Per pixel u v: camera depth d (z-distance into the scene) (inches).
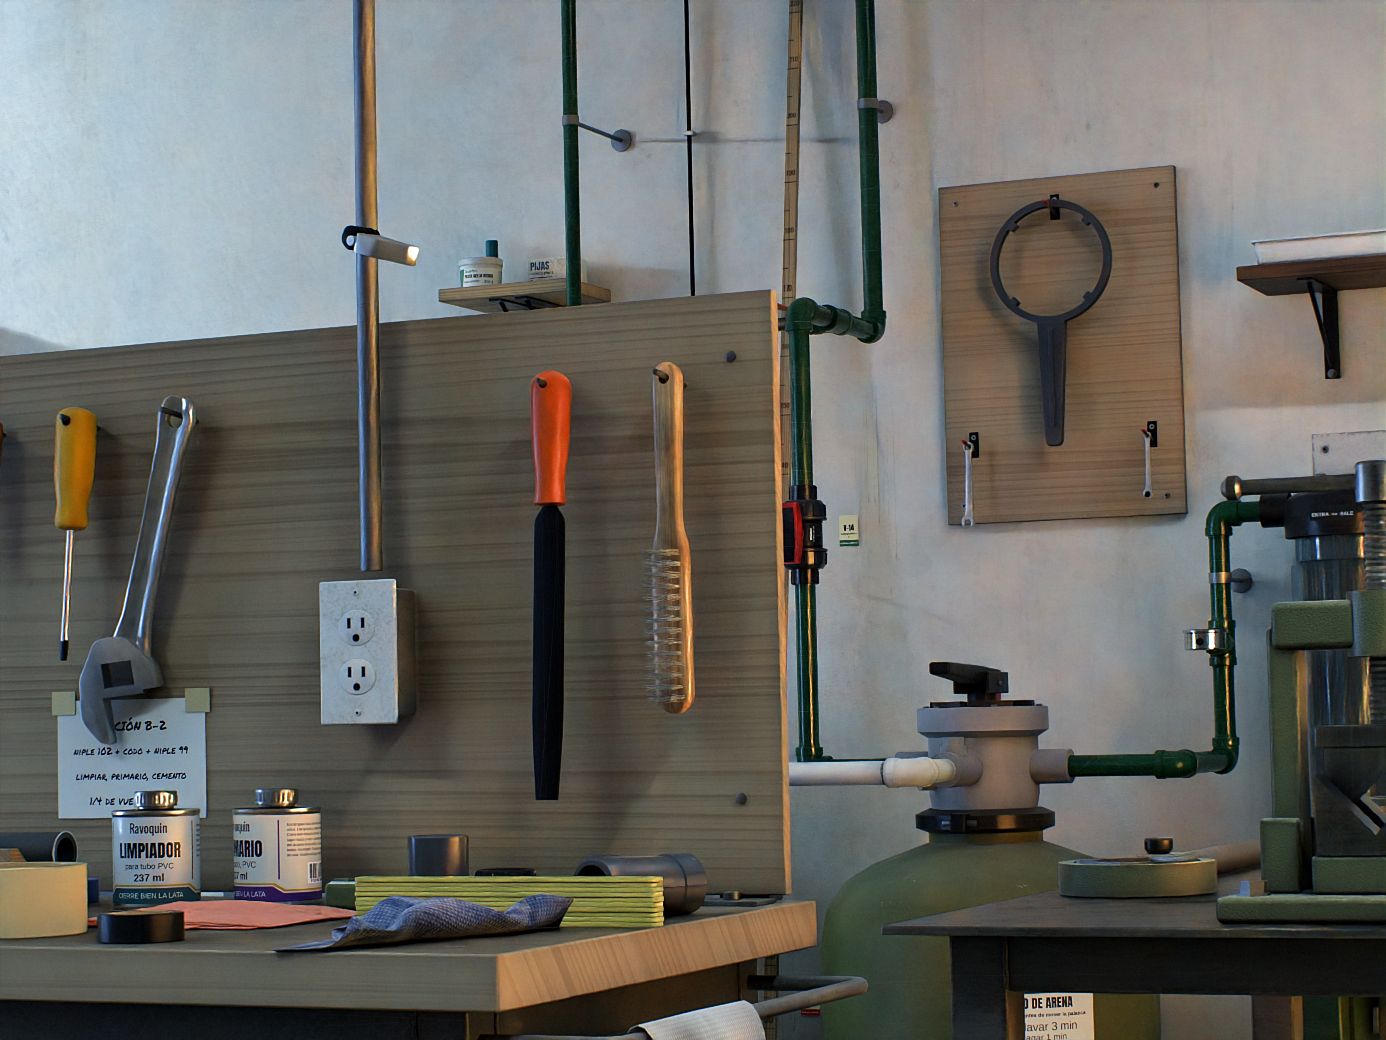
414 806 94.62
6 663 101.45
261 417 97.74
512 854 93.10
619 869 82.48
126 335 221.02
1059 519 189.97
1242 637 185.36
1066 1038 165.07
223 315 217.58
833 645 196.57
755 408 90.50
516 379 93.92
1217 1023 184.69
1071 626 189.95
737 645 90.33
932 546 194.09
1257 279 178.22
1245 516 180.06
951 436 193.21
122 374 100.10
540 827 92.74
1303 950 70.45
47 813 100.43
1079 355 189.94
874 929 168.28
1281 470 184.90
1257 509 179.71
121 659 98.44
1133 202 189.00
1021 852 170.62
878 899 169.27
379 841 95.08
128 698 99.32
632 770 91.55
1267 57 186.62
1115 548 189.03
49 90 225.14
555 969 74.61
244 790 97.26
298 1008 75.41
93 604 100.10
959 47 195.14
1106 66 190.94
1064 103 191.97
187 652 98.45
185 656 98.47
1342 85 184.57
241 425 98.05
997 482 191.75
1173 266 187.70
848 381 197.12
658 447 90.06
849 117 198.08
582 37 206.63
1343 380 183.60
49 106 225.06
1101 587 189.27
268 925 82.76
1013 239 192.17
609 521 92.32
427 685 94.66
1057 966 72.92
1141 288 188.49
